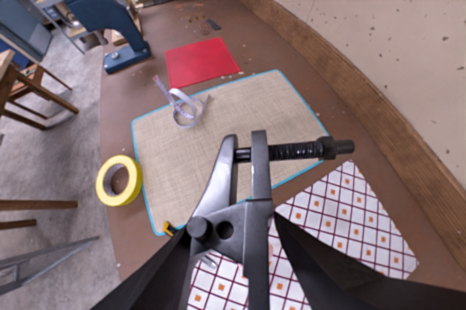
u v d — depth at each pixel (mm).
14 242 991
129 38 409
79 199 1144
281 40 493
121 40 512
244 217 82
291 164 320
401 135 271
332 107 379
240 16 566
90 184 1196
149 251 262
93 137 1378
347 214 277
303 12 387
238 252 77
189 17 575
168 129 356
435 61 192
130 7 551
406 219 268
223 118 363
